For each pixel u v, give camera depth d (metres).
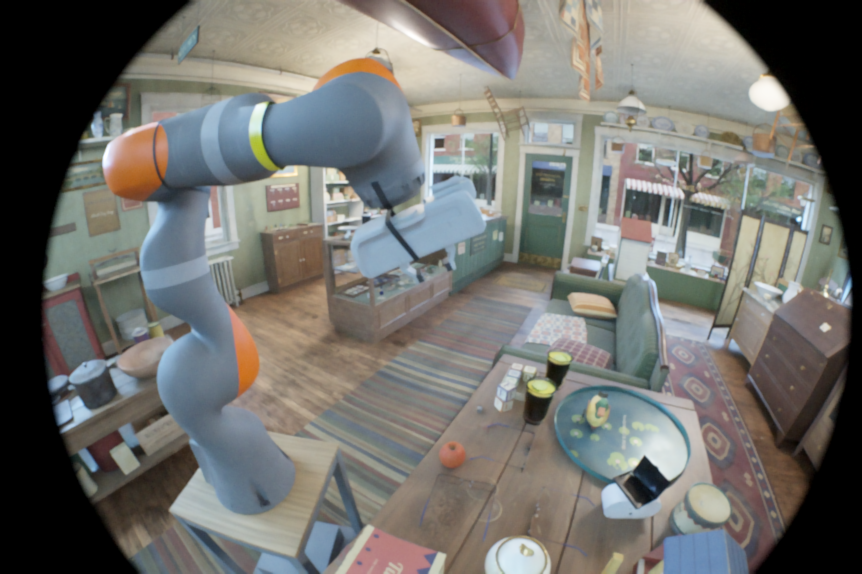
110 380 0.899
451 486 0.655
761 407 1.785
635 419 0.840
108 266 2.040
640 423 0.821
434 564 0.375
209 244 3.164
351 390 2.157
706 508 0.439
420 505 0.602
